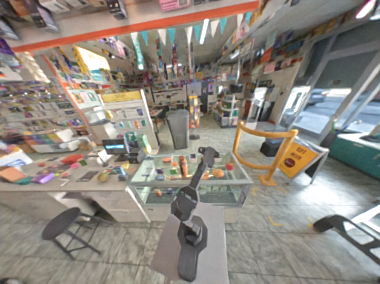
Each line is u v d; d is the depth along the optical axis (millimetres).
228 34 2517
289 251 1054
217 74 5738
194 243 565
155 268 529
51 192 1088
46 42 718
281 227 1231
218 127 4419
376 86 1951
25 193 1091
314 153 1434
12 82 2855
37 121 3503
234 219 1186
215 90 6329
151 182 921
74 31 681
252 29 1924
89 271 1068
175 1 544
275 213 1366
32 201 1191
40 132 3400
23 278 1070
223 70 5753
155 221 1423
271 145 2246
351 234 1119
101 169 1198
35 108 3244
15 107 3163
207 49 3355
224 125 4183
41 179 1060
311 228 1196
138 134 2824
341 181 1675
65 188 987
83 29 673
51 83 2644
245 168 2140
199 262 532
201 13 604
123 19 638
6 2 587
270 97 3965
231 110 3816
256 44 3397
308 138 2926
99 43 1821
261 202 1508
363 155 1713
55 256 1199
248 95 5879
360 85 2031
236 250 1098
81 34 685
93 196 1041
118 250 1192
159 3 594
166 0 531
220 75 5719
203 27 2074
